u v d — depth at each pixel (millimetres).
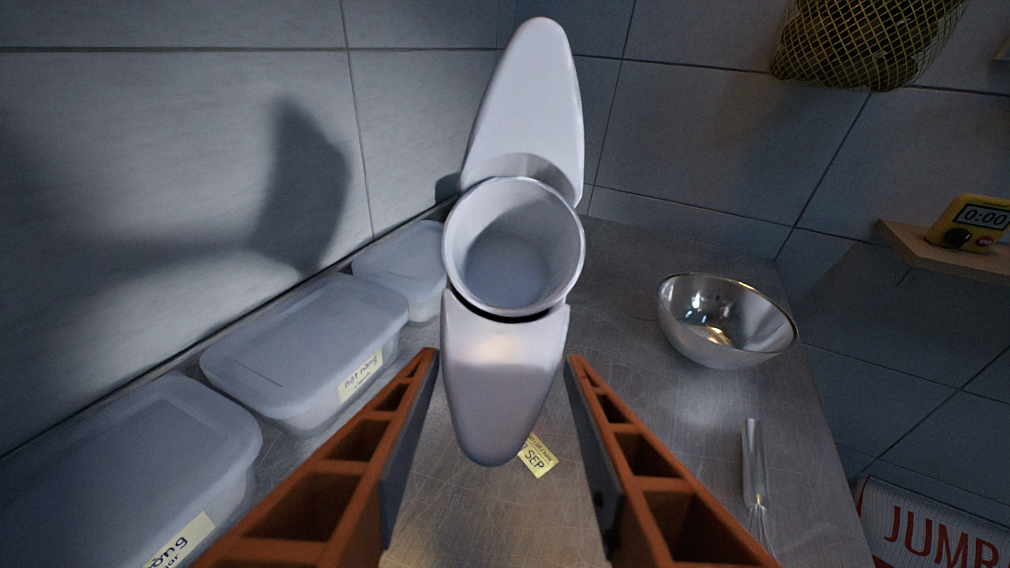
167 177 308
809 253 738
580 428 89
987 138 563
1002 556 649
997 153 566
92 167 266
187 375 346
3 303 247
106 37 254
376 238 573
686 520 63
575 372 103
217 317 382
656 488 62
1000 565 645
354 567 52
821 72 517
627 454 78
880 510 706
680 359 471
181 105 303
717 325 518
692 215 798
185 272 342
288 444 343
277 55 359
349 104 453
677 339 444
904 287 694
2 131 226
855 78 492
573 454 354
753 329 486
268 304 434
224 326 393
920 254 549
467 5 607
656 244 738
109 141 270
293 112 391
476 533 293
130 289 308
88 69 251
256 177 376
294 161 409
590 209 891
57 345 278
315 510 65
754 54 630
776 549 297
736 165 719
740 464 356
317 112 417
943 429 789
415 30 517
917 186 622
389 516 66
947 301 680
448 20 575
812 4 493
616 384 429
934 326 707
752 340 480
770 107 655
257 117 359
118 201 285
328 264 500
